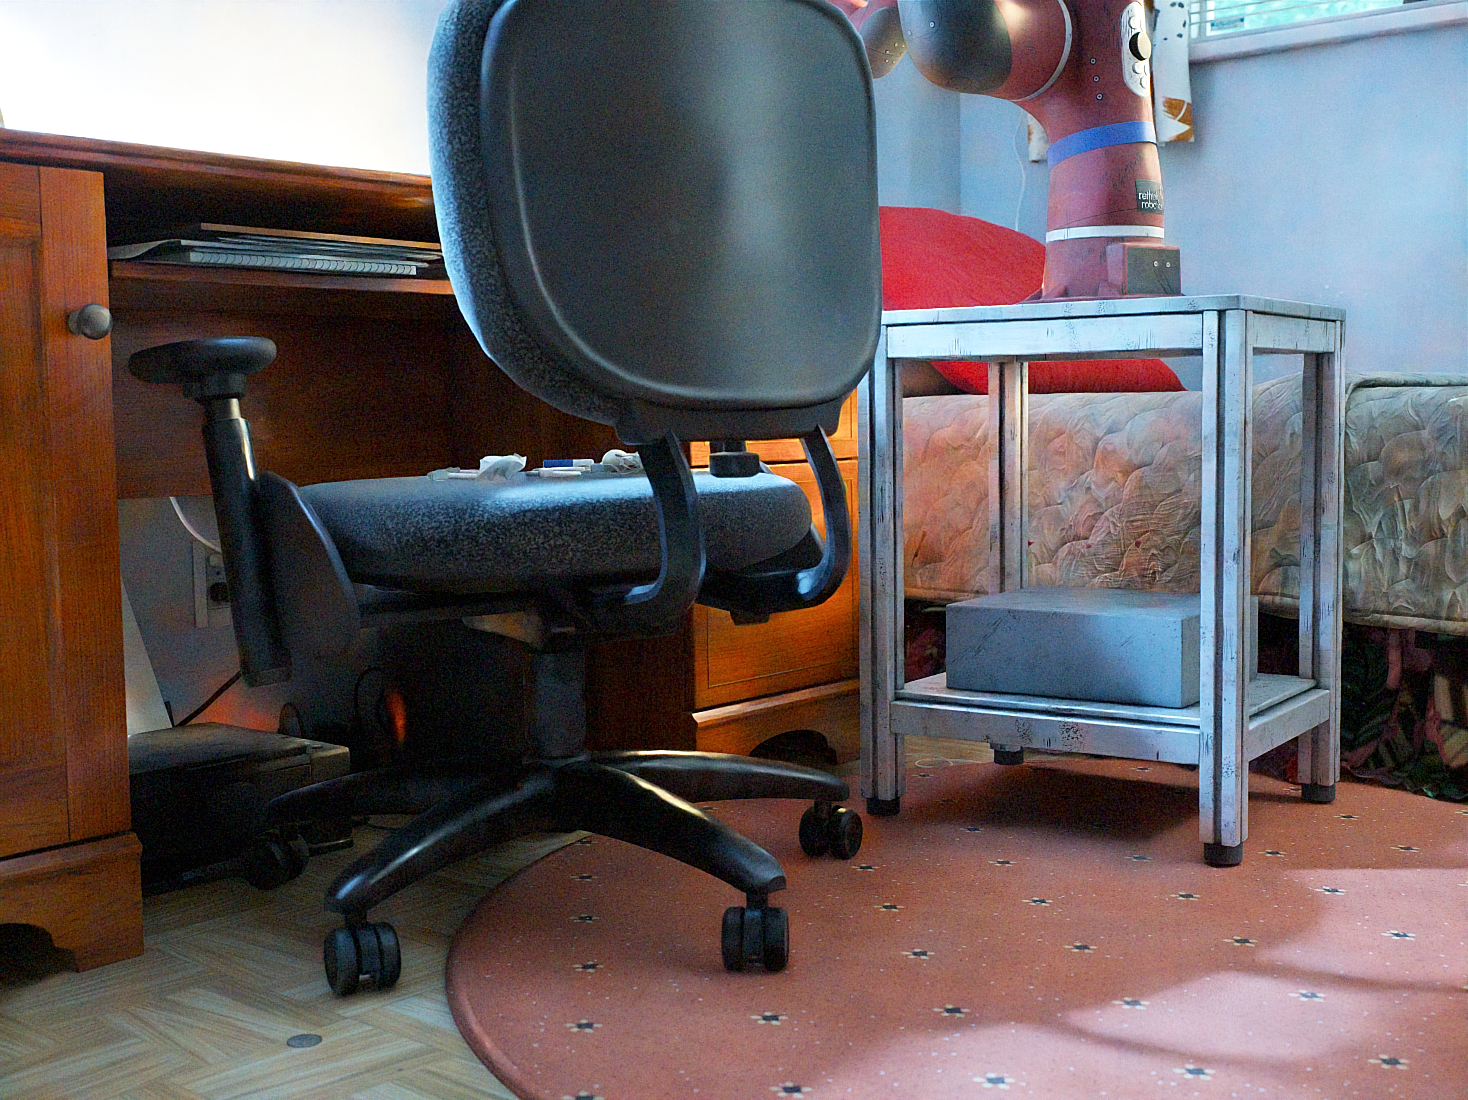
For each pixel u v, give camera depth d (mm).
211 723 2167
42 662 1547
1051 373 2972
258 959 1606
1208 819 1850
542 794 1704
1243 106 3462
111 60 2332
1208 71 3504
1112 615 1962
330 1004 1481
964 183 3891
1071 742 1936
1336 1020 1390
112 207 1865
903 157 3727
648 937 1635
